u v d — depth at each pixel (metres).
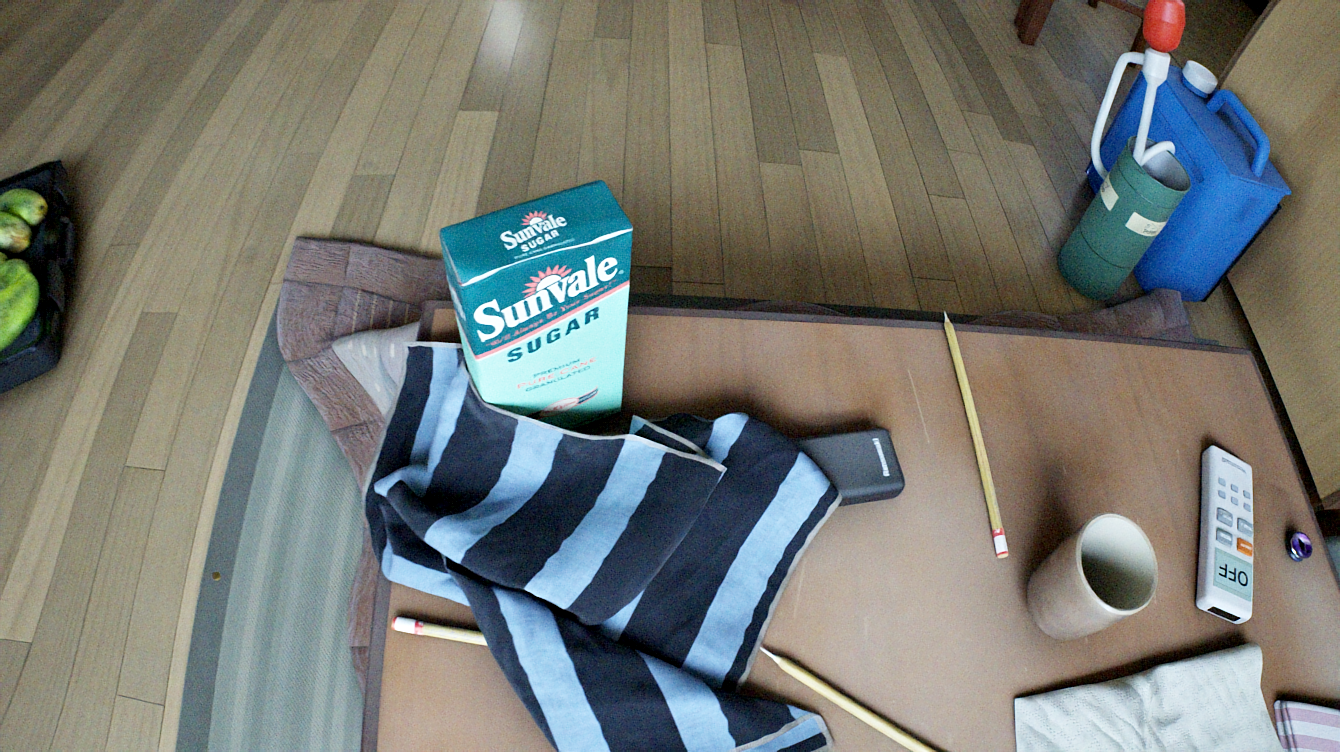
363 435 0.877
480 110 1.256
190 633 0.735
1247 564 0.468
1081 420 0.550
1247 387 0.594
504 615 0.400
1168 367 0.593
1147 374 0.585
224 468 0.853
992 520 0.490
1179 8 0.823
